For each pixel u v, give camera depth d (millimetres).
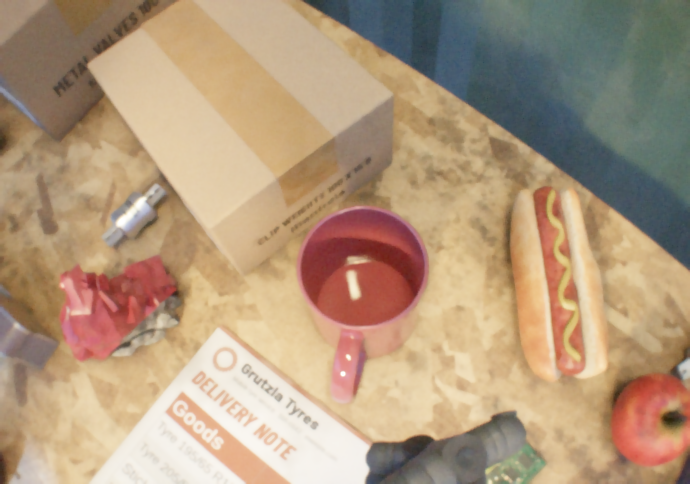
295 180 380
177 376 413
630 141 528
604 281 419
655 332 398
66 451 394
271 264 446
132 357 423
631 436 327
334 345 398
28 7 404
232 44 412
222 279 444
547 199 398
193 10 432
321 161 385
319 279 414
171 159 374
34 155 511
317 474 378
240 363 414
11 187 498
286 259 447
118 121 517
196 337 426
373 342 356
